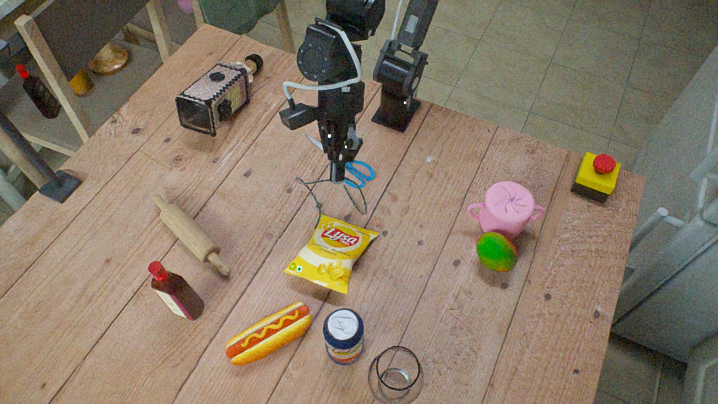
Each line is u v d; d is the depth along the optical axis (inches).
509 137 44.07
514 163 42.58
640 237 49.28
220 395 32.77
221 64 44.25
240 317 35.53
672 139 59.67
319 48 28.51
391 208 40.26
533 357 34.01
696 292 49.72
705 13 97.05
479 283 36.85
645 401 59.71
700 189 45.08
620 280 36.94
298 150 43.38
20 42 87.13
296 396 32.72
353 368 33.65
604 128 81.92
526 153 43.14
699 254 46.27
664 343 59.27
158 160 42.85
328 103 31.69
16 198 72.25
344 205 40.42
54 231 39.23
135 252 38.25
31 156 37.35
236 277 37.15
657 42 92.73
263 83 47.61
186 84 47.57
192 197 40.86
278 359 33.98
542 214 37.09
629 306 56.89
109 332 34.99
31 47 44.06
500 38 93.44
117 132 44.49
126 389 32.98
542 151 43.25
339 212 40.08
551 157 42.91
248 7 64.73
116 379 33.32
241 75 43.59
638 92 86.11
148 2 56.44
